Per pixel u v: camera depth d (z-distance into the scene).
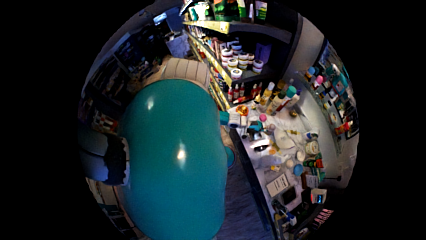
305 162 0.401
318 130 0.333
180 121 0.055
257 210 0.943
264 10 0.090
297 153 0.450
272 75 0.485
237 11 0.146
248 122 0.374
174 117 0.054
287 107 0.547
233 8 0.137
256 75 0.449
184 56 2.185
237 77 0.435
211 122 0.082
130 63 1.810
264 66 0.470
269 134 0.522
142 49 1.736
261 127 0.375
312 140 0.437
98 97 0.659
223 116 0.362
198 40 0.783
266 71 0.453
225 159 0.085
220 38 0.416
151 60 2.467
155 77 2.501
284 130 0.511
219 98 1.142
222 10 0.142
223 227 0.967
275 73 0.471
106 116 0.923
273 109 0.490
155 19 0.947
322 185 0.299
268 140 0.517
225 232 0.917
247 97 0.702
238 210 1.063
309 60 0.233
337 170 0.161
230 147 1.325
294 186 0.386
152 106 0.053
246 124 0.366
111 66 0.780
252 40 0.479
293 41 0.204
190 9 0.326
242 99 0.702
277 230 0.334
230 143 1.434
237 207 1.085
